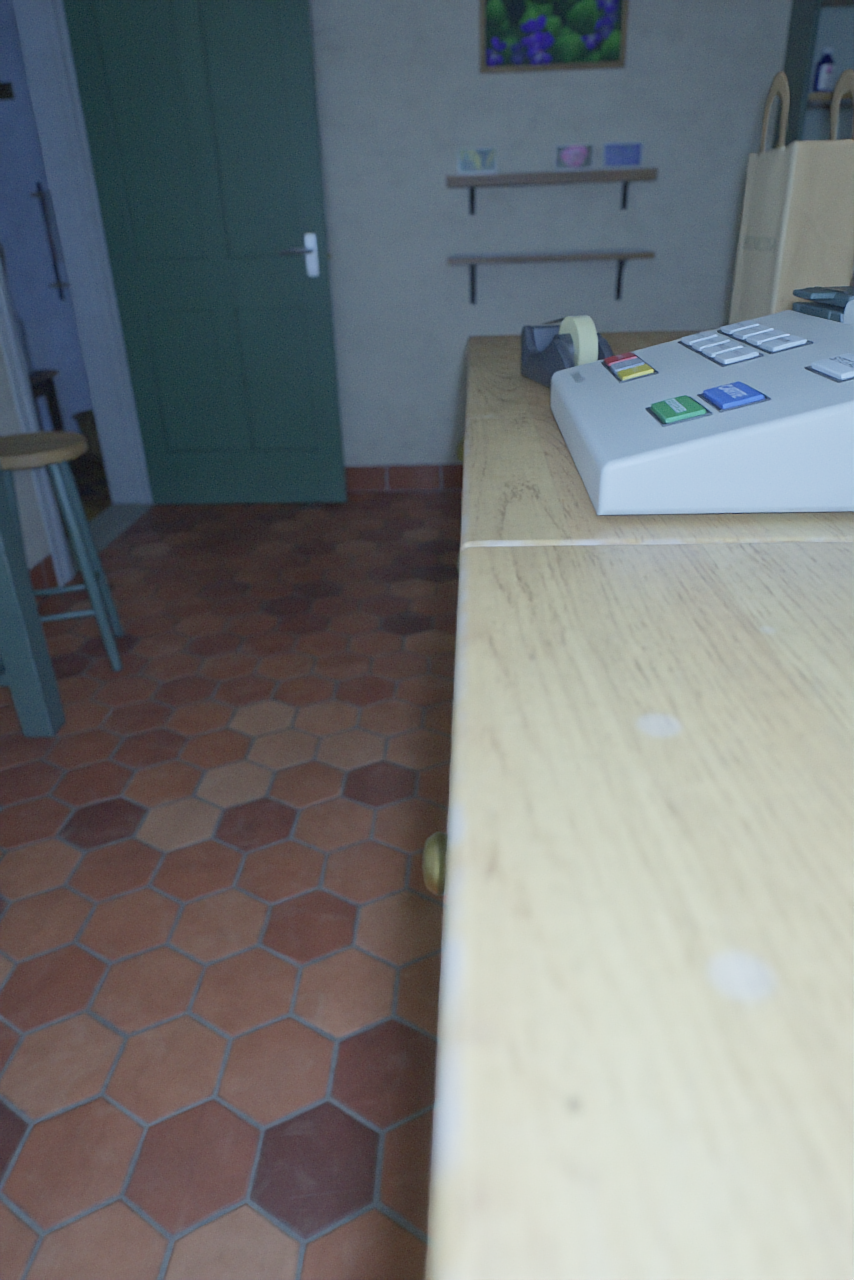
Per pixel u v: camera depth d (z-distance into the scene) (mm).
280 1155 1094
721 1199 149
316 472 3667
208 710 2131
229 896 1527
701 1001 187
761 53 3093
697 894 216
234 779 1856
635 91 3162
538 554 445
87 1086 1192
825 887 217
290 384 3522
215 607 2725
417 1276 963
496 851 234
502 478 583
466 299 3508
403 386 3675
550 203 3338
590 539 465
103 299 3437
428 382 3663
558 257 3241
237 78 3055
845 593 387
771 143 3215
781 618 365
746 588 395
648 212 3336
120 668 2336
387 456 3814
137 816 1747
